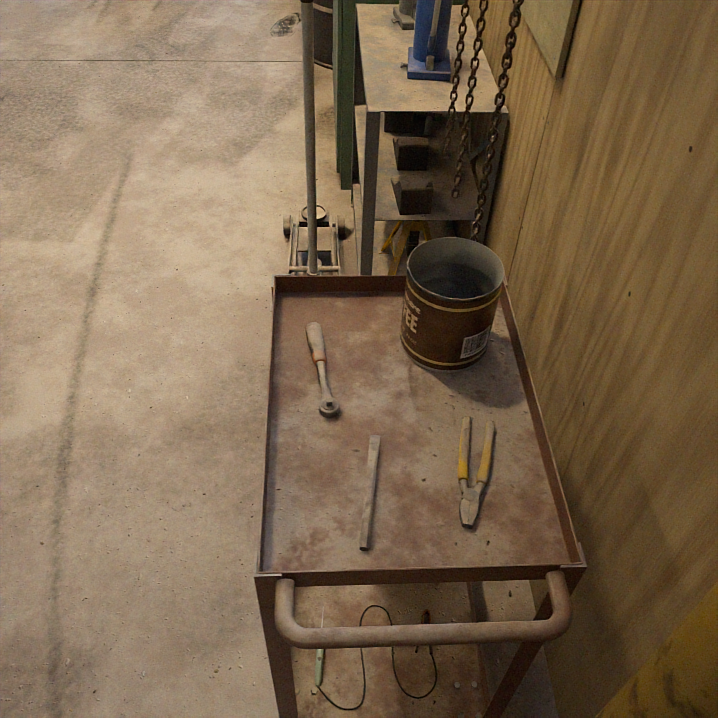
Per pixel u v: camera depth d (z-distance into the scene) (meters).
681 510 1.046
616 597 1.285
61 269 2.645
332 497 1.039
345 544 0.987
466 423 1.121
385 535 0.999
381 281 1.331
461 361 1.195
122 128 3.353
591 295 1.387
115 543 1.890
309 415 1.142
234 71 3.789
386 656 1.575
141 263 2.682
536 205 1.734
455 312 1.107
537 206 1.726
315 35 3.777
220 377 2.302
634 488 1.205
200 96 3.589
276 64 3.860
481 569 0.932
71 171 3.093
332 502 1.033
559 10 1.488
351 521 1.012
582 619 1.457
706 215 0.967
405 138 2.321
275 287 1.304
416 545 0.990
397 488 1.052
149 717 1.599
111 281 2.607
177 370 2.318
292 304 1.320
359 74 2.605
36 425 2.149
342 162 2.957
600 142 1.331
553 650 1.647
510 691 1.296
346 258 2.737
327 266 2.453
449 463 1.086
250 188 3.042
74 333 2.419
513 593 1.826
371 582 0.945
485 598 1.815
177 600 1.788
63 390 2.246
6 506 1.956
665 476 1.094
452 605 1.660
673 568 1.072
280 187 3.054
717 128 0.937
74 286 2.582
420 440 1.114
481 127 2.314
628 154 1.211
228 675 1.667
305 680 1.535
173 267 2.671
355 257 2.743
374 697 1.515
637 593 1.198
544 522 1.020
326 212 2.721
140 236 2.794
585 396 1.426
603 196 1.321
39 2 4.357
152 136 3.311
